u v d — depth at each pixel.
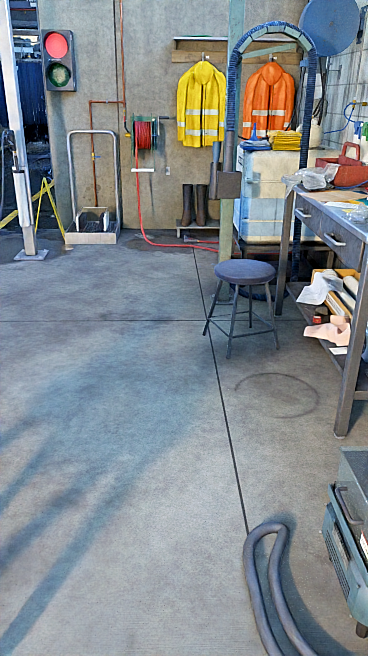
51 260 4.402
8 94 3.919
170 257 4.524
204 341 2.986
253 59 4.781
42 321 3.222
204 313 3.370
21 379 2.566
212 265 4.325
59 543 1.633
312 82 2.882
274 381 2.577
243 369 2.686
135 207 5.360
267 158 3.435
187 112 4.894
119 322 3.221
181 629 1.375
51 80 4.648
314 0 3.252
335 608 1.436
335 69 3.901
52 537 1.655
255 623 1.393
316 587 1.497
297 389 2.509
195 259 4.478
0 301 3.523
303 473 1.950
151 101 4.925
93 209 5.354
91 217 5.390
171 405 2.366
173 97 4.916
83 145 5.076
